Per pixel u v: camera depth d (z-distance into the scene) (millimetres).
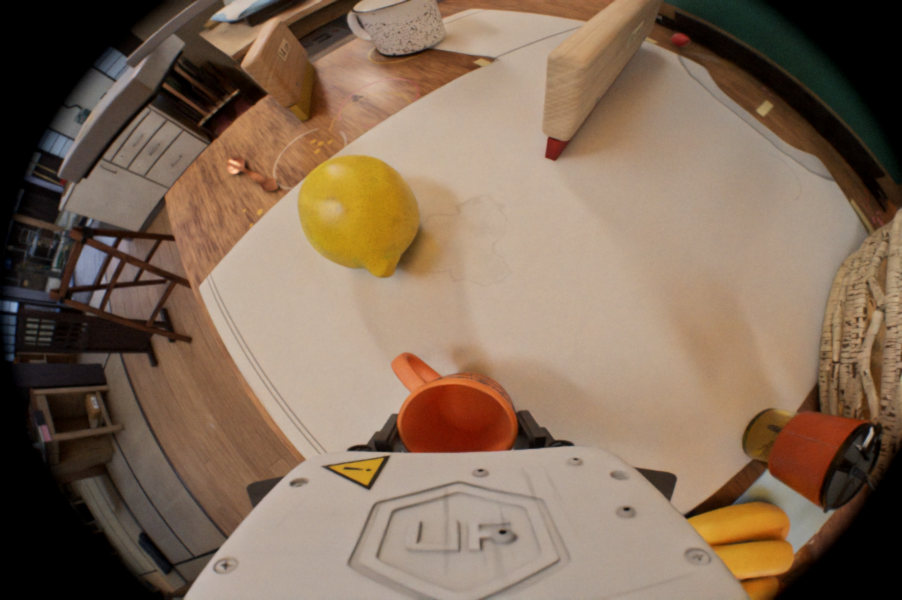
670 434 166
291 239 229
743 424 156
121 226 1213
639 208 191
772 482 139
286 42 192
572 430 178
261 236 236
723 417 160
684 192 187
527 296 194
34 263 1808
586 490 57
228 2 465
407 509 53
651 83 203
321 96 259
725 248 177
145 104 252
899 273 67
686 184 187
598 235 193
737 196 179
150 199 1280
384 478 65
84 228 557
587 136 204
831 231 157
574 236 195
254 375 216
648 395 173
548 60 110
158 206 1390
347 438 198
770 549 79
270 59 168
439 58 243
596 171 199
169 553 1094
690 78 197
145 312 1314
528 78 221
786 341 158
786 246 167
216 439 1105
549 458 76
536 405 184
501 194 207
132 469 1229
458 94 227
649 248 186
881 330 100
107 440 1288
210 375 1151
